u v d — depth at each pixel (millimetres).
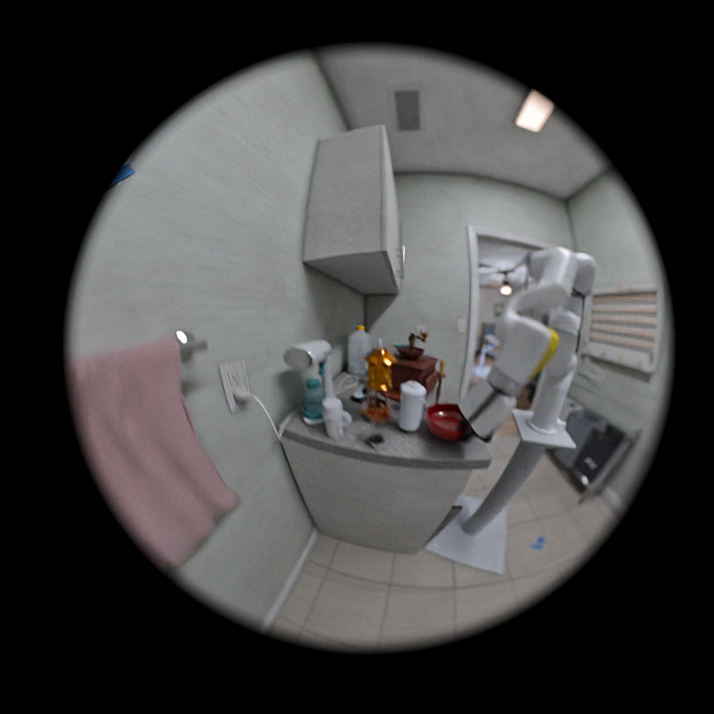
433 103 304
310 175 414
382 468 343
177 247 134
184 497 92
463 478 297
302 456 408
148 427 80
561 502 399
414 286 1237
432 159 796
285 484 419
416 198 1062
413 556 441
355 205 420
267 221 314
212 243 197
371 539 468
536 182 608
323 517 496
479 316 5538
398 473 336
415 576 329
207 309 219
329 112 334
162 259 116
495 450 1139
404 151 757
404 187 1058
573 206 532
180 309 166
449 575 297
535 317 4623
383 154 351
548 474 667
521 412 476
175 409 118
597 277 541
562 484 517
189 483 111
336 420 374
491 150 528
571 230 669
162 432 94
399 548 450
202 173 113
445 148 652
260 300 354
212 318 233
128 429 54
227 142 114
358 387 718
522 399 1973
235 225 232
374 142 340
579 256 189
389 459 332
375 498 378
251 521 243
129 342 86
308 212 459
